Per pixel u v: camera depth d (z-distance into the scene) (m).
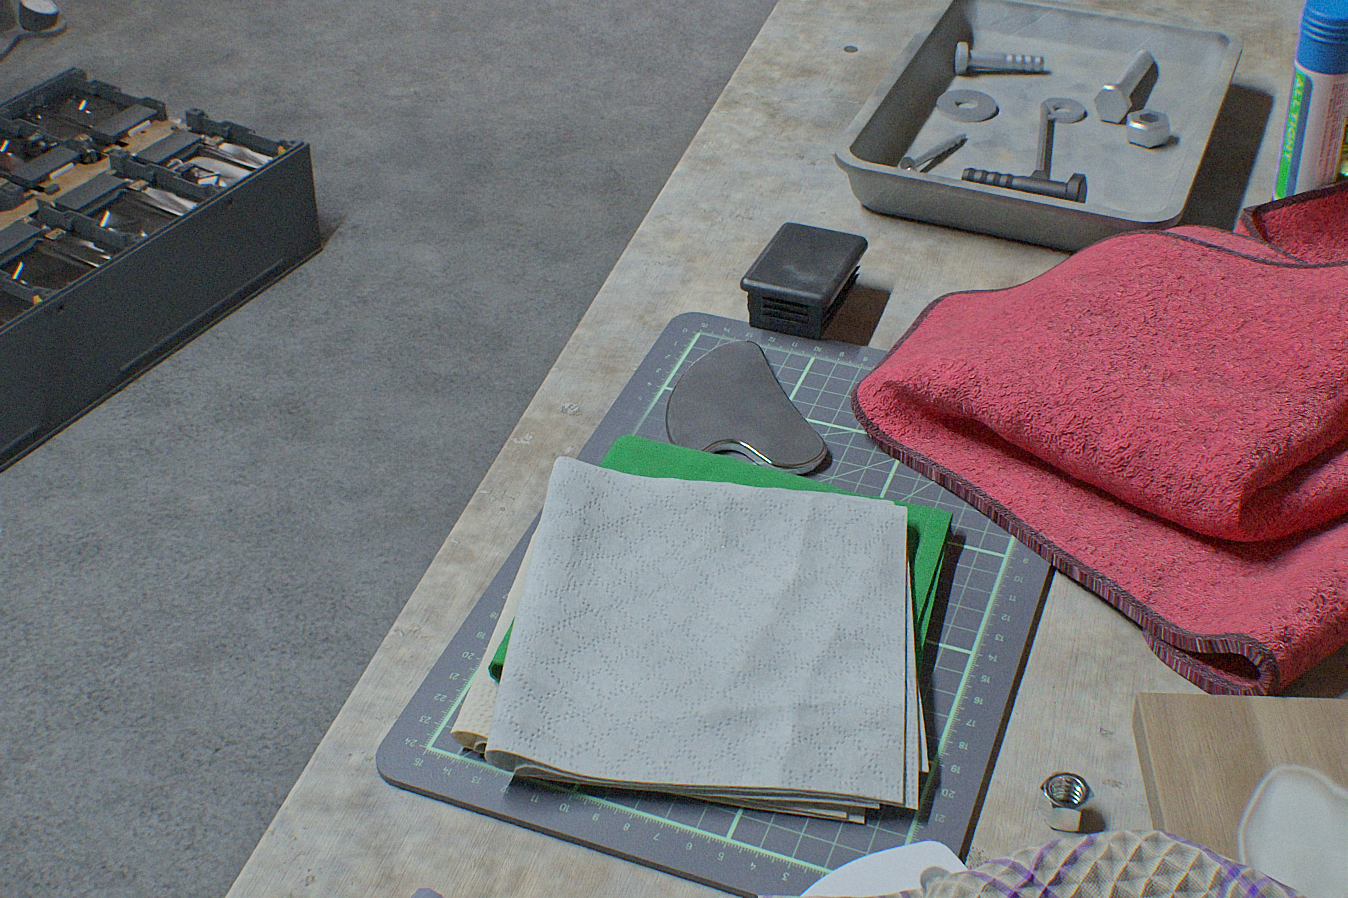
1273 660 0.554
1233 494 0.600
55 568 2.154
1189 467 0.611
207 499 2.256
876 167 0.805
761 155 0.875
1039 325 0.670
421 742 0.560
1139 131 0.862
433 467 2.301
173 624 2.070
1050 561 0.622
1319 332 0.651
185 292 2.516
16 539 2.200
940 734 0.558
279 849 0.530
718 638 0.575
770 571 0.601
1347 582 0.581
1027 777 0.547
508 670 0.553
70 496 2.266
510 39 3.358
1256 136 0.881
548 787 0.544
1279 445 0.612
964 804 0.535
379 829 0.535
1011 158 0.858
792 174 0.859
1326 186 0.778
